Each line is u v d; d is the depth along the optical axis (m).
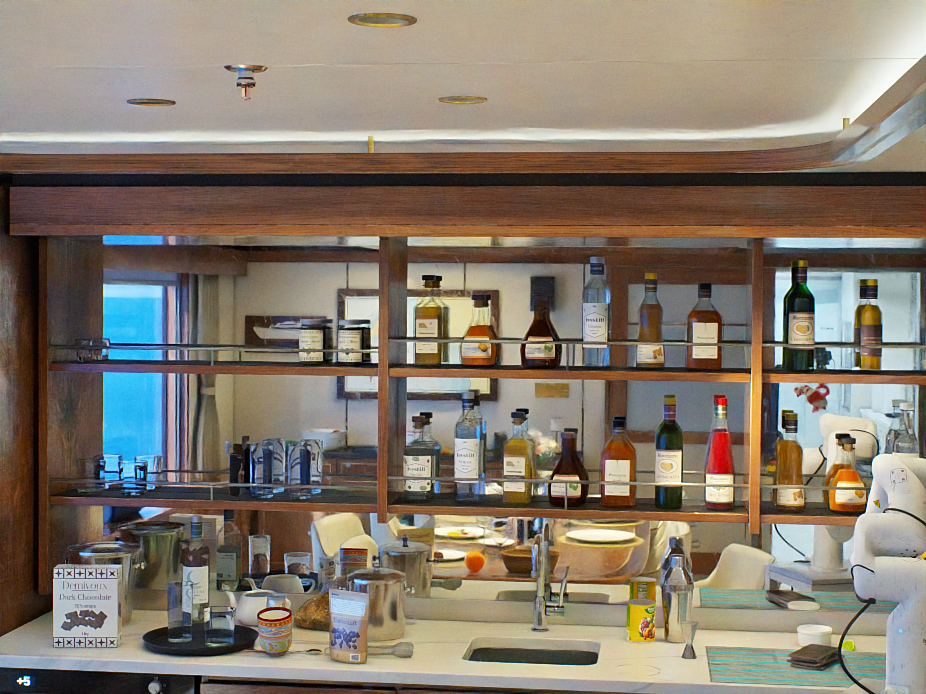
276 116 2.749
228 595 4.315
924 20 1.751
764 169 2.954
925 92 1.839
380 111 2.661
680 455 4.164
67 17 1.778
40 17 1.780
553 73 2.191
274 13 1.742
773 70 2.145
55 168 3.148
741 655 3.938
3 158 3.136
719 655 3.937
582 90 2.369
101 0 1.673
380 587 4.060
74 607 3.964
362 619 3.811
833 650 3.865
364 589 4.064
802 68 2.124
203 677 3.856
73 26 1.838
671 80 2.252
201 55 2.053
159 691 3.847
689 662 3.863
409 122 2.827
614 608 4.277
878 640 4.131
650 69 2.145
